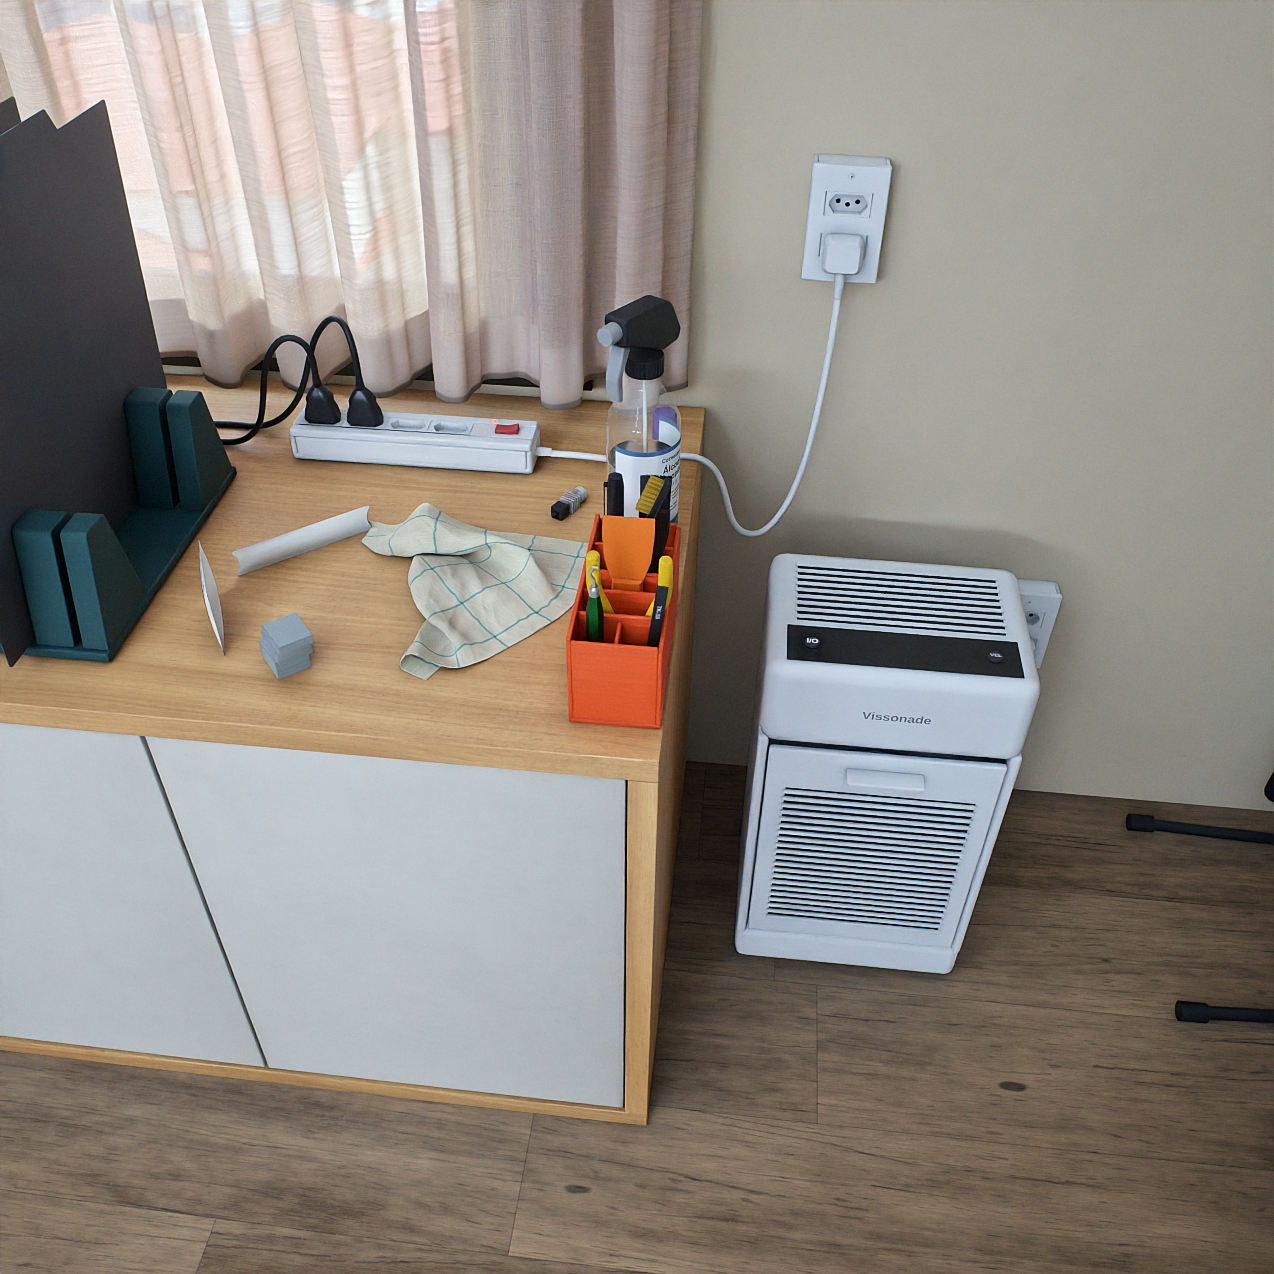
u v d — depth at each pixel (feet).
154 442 3.707
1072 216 3.831
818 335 4.202
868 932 4.603
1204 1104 4.375
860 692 3.793
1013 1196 4.112
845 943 4.671
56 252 3.191
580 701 3.089
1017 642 3.859
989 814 4.094
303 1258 3.934
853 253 3.806
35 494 3.236
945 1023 4.629
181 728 3.163
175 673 3.277
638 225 3.642
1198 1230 4.024
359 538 3.769
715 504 4.719
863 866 4.334
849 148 3.773
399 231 3.924
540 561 3.677
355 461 4.091
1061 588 4.795
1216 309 3.975
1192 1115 4.342
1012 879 5.168
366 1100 4.365
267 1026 4.167
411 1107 4.346
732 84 3.687
